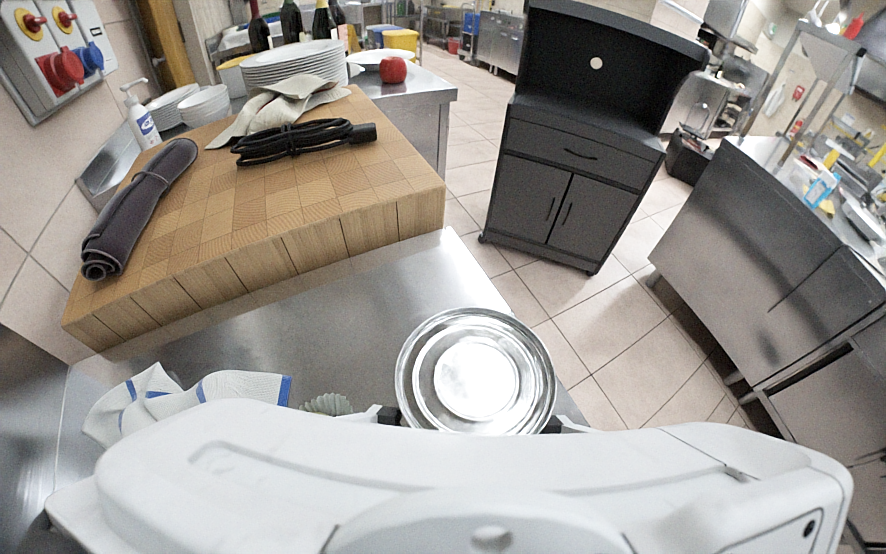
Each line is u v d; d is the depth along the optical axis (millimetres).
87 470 143
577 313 1346
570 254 1393
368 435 86
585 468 67
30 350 148
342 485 60
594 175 1065
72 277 337
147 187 273
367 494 58
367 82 715
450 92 704
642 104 1071
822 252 579
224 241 265
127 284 223
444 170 900
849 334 512
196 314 266
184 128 581
